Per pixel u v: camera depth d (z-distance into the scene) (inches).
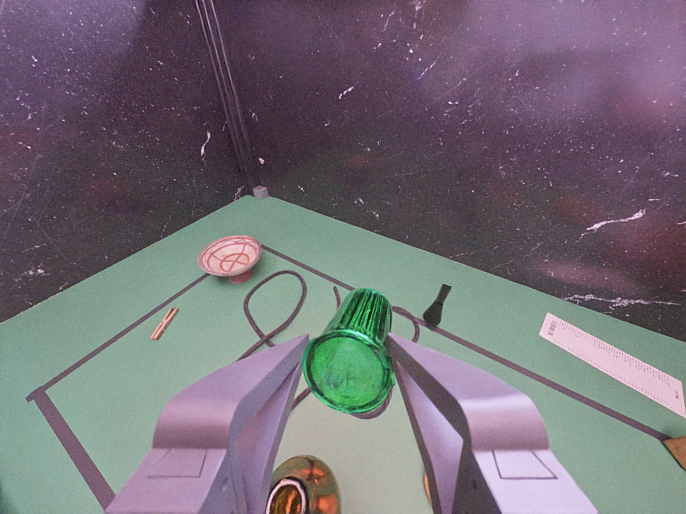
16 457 13.22
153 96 22.65
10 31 15.32
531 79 15.33
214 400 2.51
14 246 18.55
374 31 18.09
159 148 24.53
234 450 2.43
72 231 21.09
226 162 31.54
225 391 2.69
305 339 5.06
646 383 16.81
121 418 14.67
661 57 12.49
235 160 32.59
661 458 13.75
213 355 17.72
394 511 11.97
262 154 31.88
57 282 21.40
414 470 13.14
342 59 20.32
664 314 18.91
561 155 16.67
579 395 16.16
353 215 29.77
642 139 14.40
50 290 21.19
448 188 21.93
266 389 3.16
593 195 17.01
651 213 16.02
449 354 18.13
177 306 20.90
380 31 17.91
